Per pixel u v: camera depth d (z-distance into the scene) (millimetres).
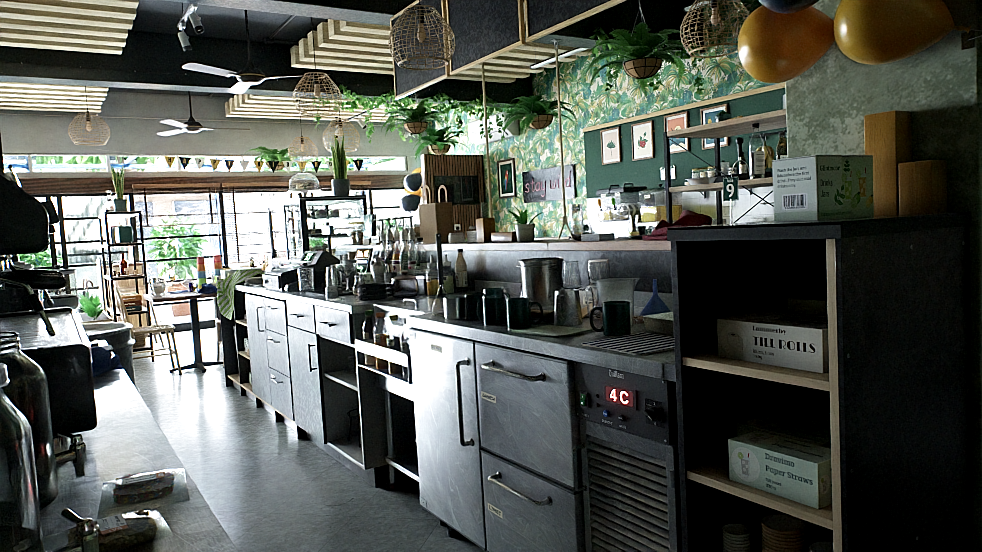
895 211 1534
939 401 1428
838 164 1457
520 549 2201
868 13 1421
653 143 7503
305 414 4057
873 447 1300
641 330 2093
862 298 1268
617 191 7230
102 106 9274
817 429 1541
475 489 2414
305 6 4785
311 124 10782
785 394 1774
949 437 1454
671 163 7320
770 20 1612
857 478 1274
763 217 6437
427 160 9930
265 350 4722
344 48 6569
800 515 1346
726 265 1640
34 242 1205
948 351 1442
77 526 796
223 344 5933
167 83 6899
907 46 1433
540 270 2798
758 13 1642
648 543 1751
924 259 1381
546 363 2000
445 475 2599
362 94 7986
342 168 5604
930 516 1421
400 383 3121
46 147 8952
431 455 2685
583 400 1884
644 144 7610
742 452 1482
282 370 4402
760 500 1422
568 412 1932
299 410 4154
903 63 1563
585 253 2909
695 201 7093
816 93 1742
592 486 1918
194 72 7029
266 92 7530
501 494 2271
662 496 1701
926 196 1477
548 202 9161
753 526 1719
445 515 2627
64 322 1763
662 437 1656
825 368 1340
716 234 1447
